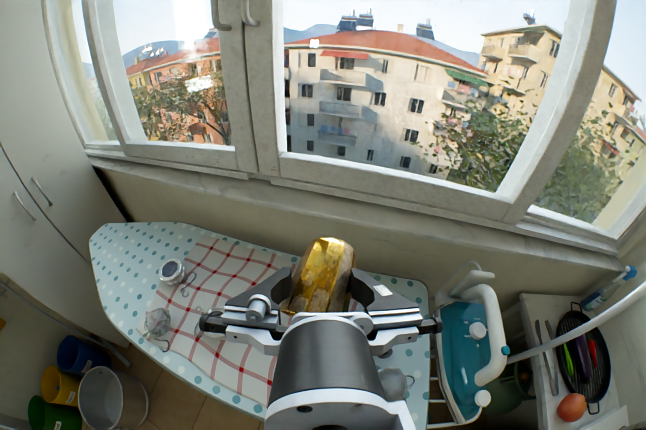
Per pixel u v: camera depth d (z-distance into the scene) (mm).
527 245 344
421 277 542
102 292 324
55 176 405
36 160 314
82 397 357
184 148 440
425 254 476
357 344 89
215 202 548
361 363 76
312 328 97
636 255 212
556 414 164
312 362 73
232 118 359
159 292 362
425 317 365
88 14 198
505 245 346
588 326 192
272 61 276
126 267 393
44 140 330
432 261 487
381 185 380
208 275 417
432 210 380
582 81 139
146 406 566
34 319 366
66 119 399
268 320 123
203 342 303
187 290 380
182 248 466
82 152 507
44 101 285
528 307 417
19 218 265
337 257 214
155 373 740
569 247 333
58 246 436
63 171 437
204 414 646
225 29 234
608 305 280
